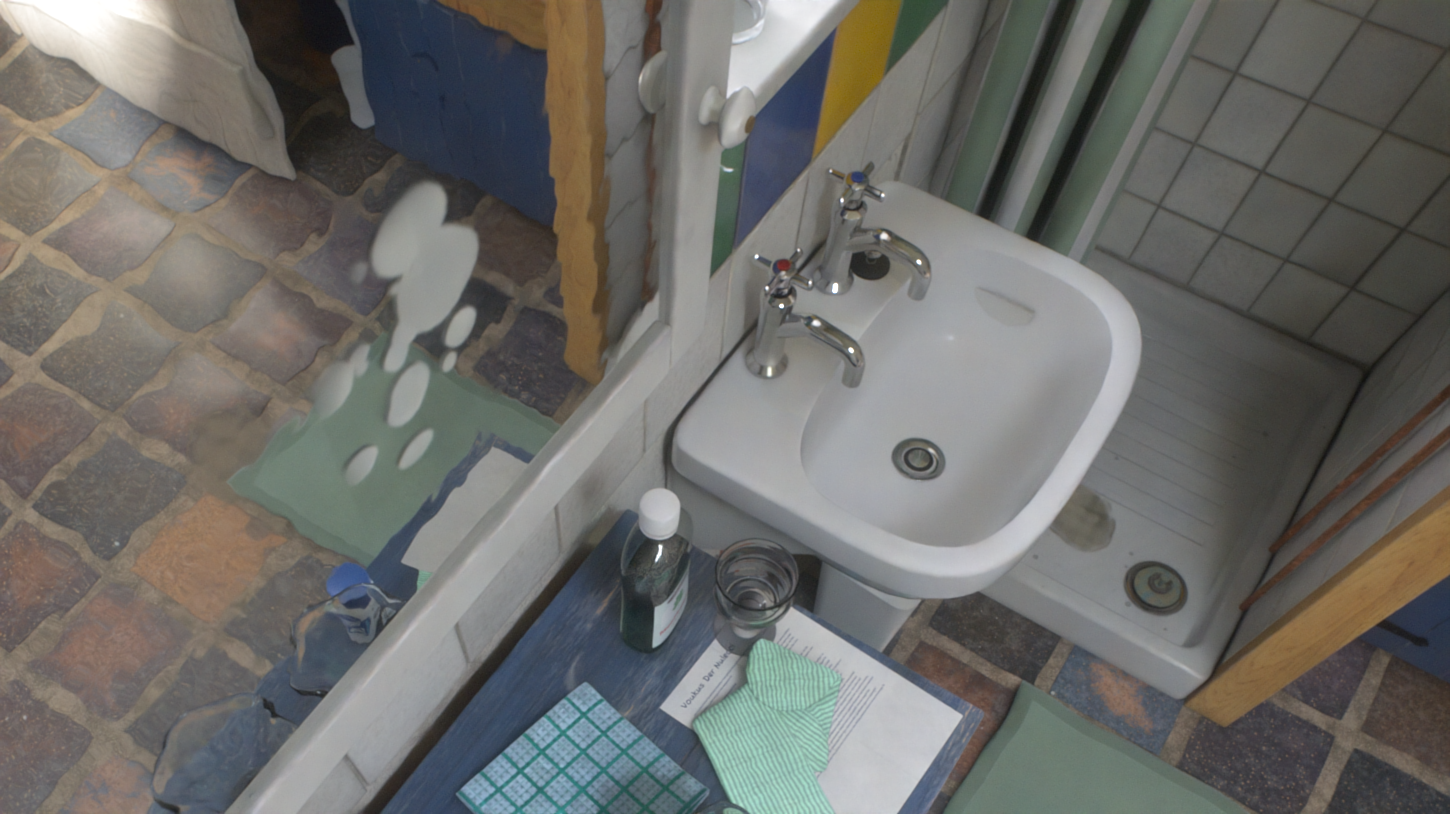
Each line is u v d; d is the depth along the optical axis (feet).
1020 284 3.967
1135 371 3.682
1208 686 5.936
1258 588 6.295
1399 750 6.111
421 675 2.916
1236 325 6.957
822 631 3.259
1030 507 3.455
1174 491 6.623
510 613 3.239
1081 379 3.944
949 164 4.952
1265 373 7.001
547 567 3.298
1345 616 4.972
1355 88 5.674
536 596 3.447
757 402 3.609
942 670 6.278
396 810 3.023
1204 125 6.232
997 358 4.201
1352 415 6.527
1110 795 5.949
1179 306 7.065
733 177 2.891
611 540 3.385
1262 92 5.929
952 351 4.242
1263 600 5.894
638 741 3.086
